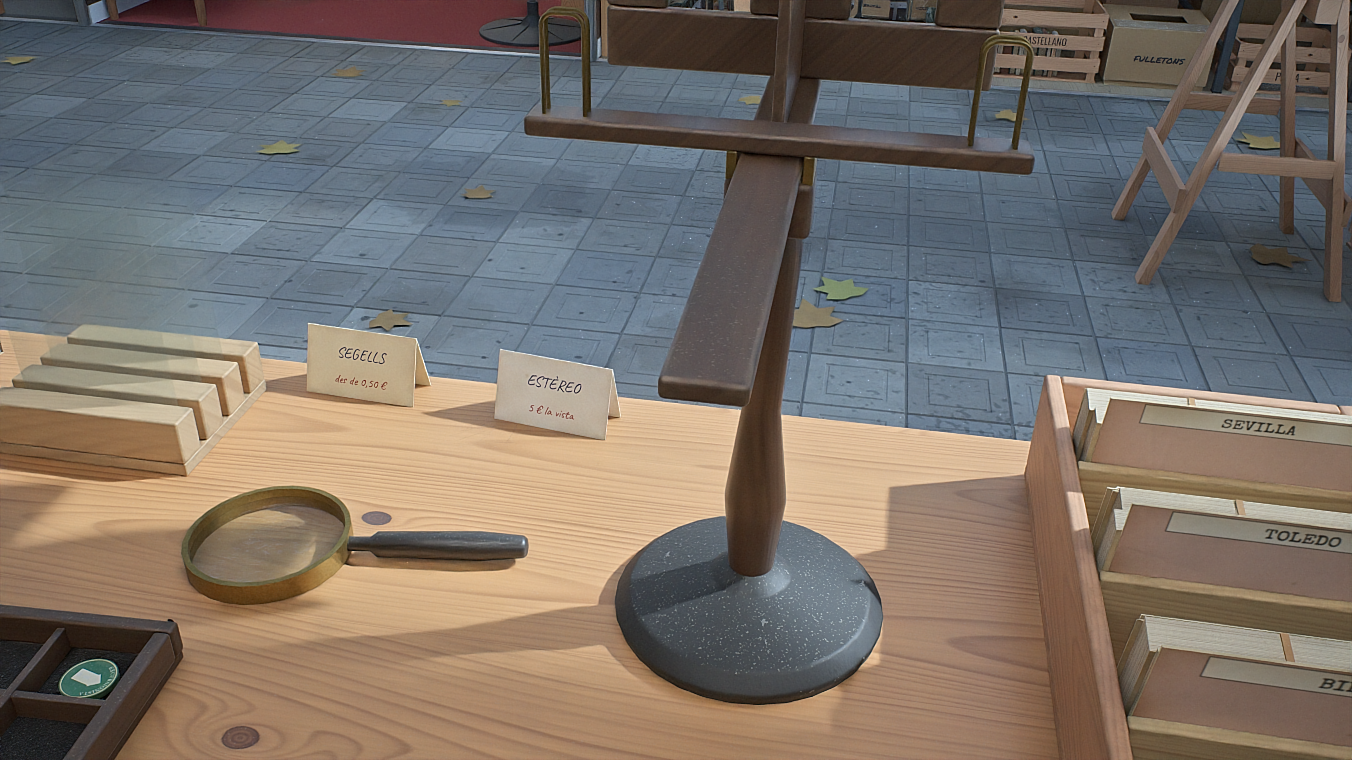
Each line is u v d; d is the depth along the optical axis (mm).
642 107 3865
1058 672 545
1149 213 3180
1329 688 421
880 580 625
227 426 731
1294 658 442
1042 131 3742
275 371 797
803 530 636
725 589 579
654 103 3904
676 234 2989
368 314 2584
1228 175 3439
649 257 2869
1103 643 486
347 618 591
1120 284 2794
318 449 719
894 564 637
